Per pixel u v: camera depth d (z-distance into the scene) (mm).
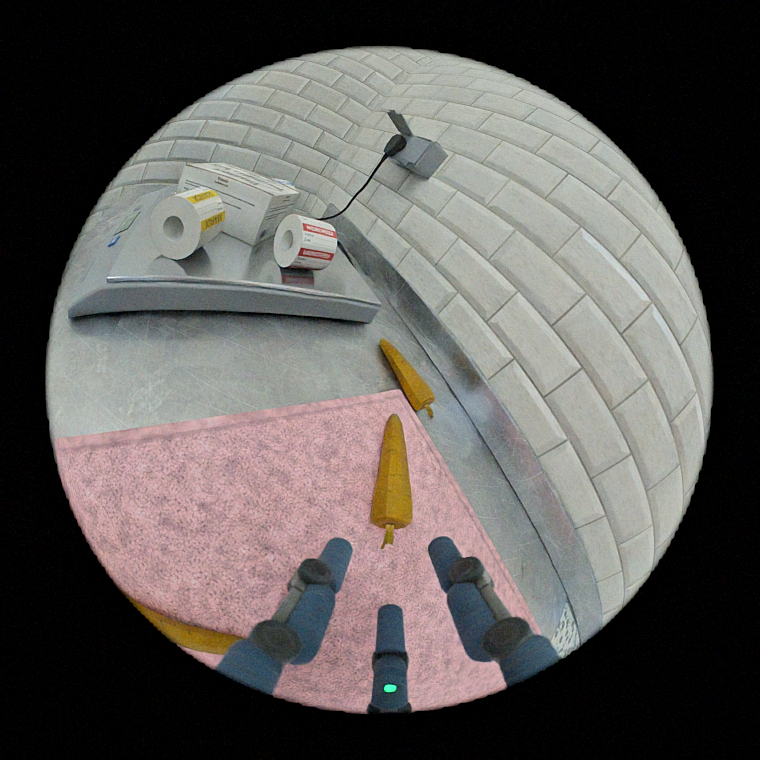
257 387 191
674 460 142
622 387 216
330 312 298
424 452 255
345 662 83
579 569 220
